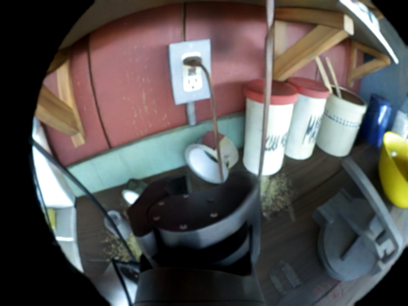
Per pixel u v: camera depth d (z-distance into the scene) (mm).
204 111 393
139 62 260
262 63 383
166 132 362
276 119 316
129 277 96
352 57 501
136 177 374
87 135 271
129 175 361
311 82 377
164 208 86
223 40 311
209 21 271
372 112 453
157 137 349
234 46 329
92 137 282
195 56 250
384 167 280
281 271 218
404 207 196
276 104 291
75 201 282
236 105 422
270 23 89
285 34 336
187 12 239
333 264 181
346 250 195
